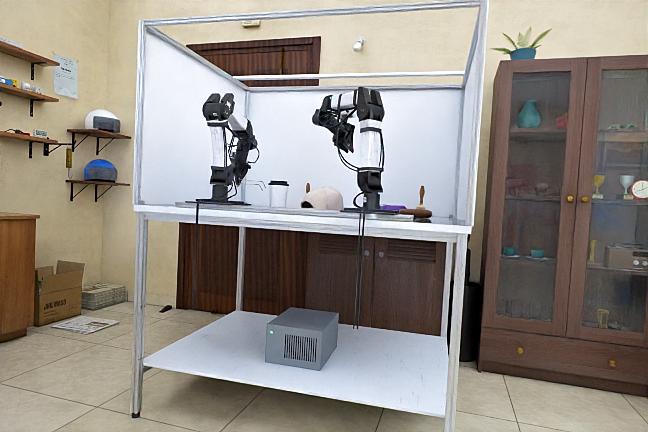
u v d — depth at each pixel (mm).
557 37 2618
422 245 2554
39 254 3125
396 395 1608
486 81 2743
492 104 2697
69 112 3290
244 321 2450
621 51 2522
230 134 2488
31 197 3037
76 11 3292
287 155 2608
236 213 1608
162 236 3497
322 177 2556
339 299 2703
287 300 3188
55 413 1769
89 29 3417
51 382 2046
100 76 3551
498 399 2123
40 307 2833
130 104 3555
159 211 1693
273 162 2632
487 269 2412
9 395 1899
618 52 2526
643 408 2110
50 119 3140
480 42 1377
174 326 3000
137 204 1718
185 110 2033
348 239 2686
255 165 2663
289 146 2603
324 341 1837
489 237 2404
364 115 1545
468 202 1396
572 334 2295
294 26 3115
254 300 3268
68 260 3367
